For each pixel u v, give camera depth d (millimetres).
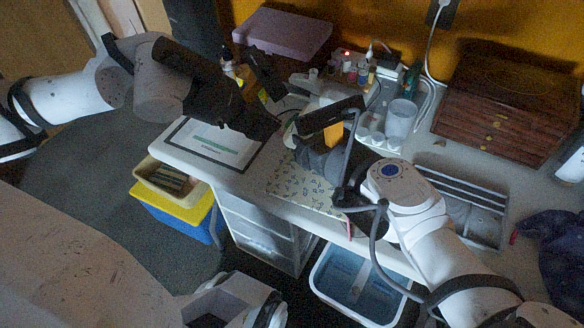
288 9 1092
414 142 851
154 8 2336
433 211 393
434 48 950
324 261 1319
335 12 1019
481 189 749
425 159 817
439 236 381
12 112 481
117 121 1988
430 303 347
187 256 1454
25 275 148
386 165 460
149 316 207
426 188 410
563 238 640
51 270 156
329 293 1309
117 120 1993
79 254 175
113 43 468
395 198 410
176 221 1396
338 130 560
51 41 1722
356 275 1330
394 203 405
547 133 702
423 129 878
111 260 190
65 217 208
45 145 1882
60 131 1948
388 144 830
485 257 660
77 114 493
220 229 1518
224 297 702
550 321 251
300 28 966
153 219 1571
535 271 640
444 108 787
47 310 142
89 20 1894
